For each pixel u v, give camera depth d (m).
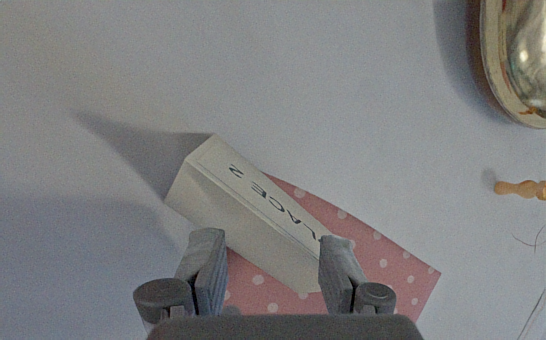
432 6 0.191
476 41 0.186
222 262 0.118
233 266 0.185
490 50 0.183
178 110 0.147
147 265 0.160
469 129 0.236
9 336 0.153
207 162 0.123
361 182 0.209
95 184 0.144
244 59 0.153
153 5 0.142
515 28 0.173
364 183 0.210
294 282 0.195
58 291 0.151
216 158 0.133
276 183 0.180
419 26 0.190
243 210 0.134
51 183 0.142
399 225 0.236
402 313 0.268
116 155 0.144
